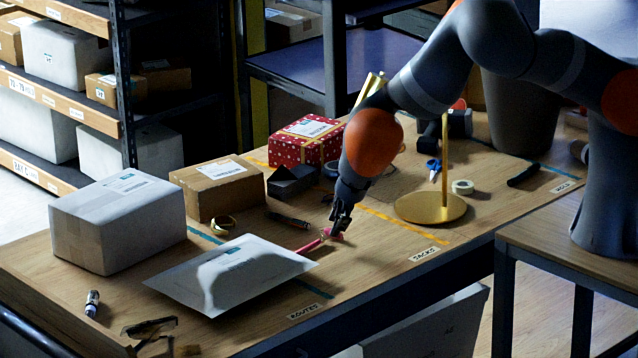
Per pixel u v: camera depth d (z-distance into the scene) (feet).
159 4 16.619
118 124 16.659
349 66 16.511
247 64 16.682
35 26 18.044
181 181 11.507
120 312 10.145
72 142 18.777
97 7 16.609
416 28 23.115
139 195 10.890
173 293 10.161
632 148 10.414
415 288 10.913
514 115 12.271
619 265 10.356
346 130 10.311
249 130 17.077
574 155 12.274
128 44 17.973
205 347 9.664
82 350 9.756
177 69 17.396
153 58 18.632
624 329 13.642
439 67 9.769
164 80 17.398
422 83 9.799
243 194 11.577
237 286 10.148
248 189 11.590
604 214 10.451
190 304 10.020
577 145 12.229
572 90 9.890
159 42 18.404
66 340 9.901
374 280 10.458
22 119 18.971
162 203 10.861
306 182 11.930
